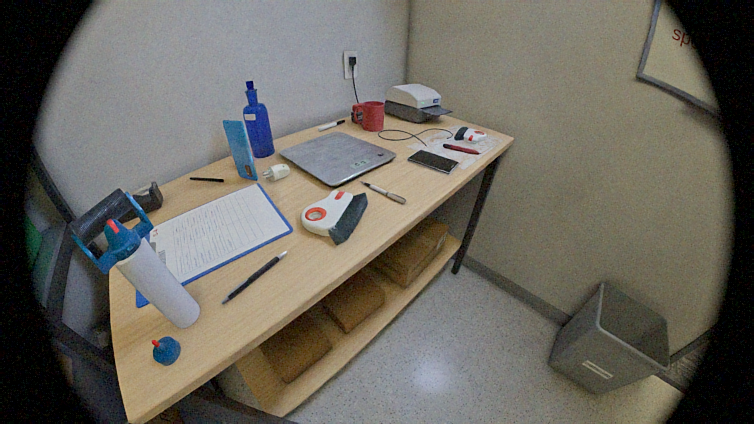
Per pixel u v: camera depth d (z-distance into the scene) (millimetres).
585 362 784
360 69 953
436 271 1170
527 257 1153
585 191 817
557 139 819
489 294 1333
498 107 936
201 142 631
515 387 904
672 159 517
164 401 192
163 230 419
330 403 873
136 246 195
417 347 1095
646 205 643
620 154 660
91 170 405
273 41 642
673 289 622
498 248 1267
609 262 833
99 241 474
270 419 518
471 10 793
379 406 873
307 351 752
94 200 434
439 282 1408
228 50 560
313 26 708
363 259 401
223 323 288
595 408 744
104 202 168
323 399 885
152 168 544
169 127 538
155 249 375
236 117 682
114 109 400
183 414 636
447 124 971
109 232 169
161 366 223
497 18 746
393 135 837
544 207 982
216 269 361
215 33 507
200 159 651
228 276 352
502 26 751
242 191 537
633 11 412
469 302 1295
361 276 1020
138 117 459
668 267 626
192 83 532
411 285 1104
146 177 539
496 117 964
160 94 479
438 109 955
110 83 365
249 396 853
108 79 357
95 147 395
